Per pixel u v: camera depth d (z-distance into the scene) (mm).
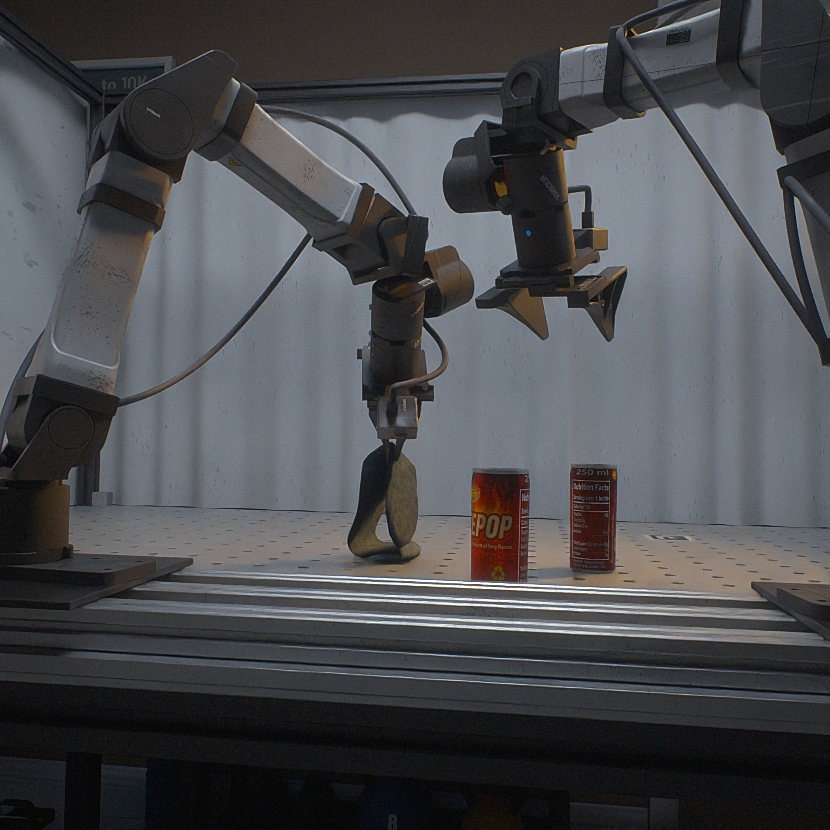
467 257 1548
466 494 1534
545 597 633
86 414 628
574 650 501
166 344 1616
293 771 1990
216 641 528
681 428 1477
